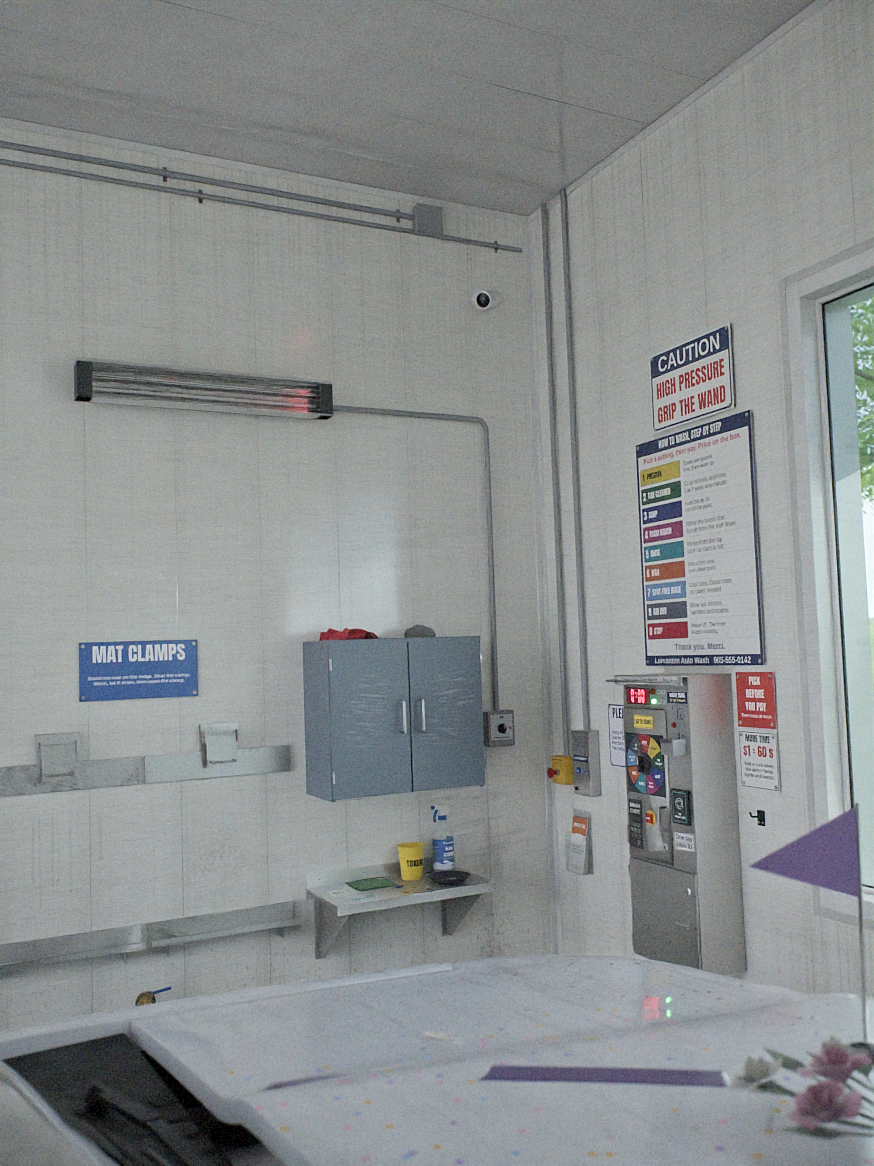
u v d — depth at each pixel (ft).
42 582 11.134
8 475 11.055
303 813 12.284
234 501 12.169
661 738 10.856
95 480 11.463
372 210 13.192
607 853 12.758
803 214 9.870
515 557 13.887
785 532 10.094
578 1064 3.917
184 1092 5.324
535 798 13.762
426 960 12.876
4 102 10.995
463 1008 4.953
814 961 9.780
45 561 11.164
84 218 11.611
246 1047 4.431
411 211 13.536
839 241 9.486
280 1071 4.105
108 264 11.696
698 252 11.216
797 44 9.934
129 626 11.518
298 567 12.474
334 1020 4.801
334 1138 3.288
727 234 10.807
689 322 11.350
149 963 11.361
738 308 10.665
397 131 11.896
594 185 12.961
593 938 13.032
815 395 9.910
